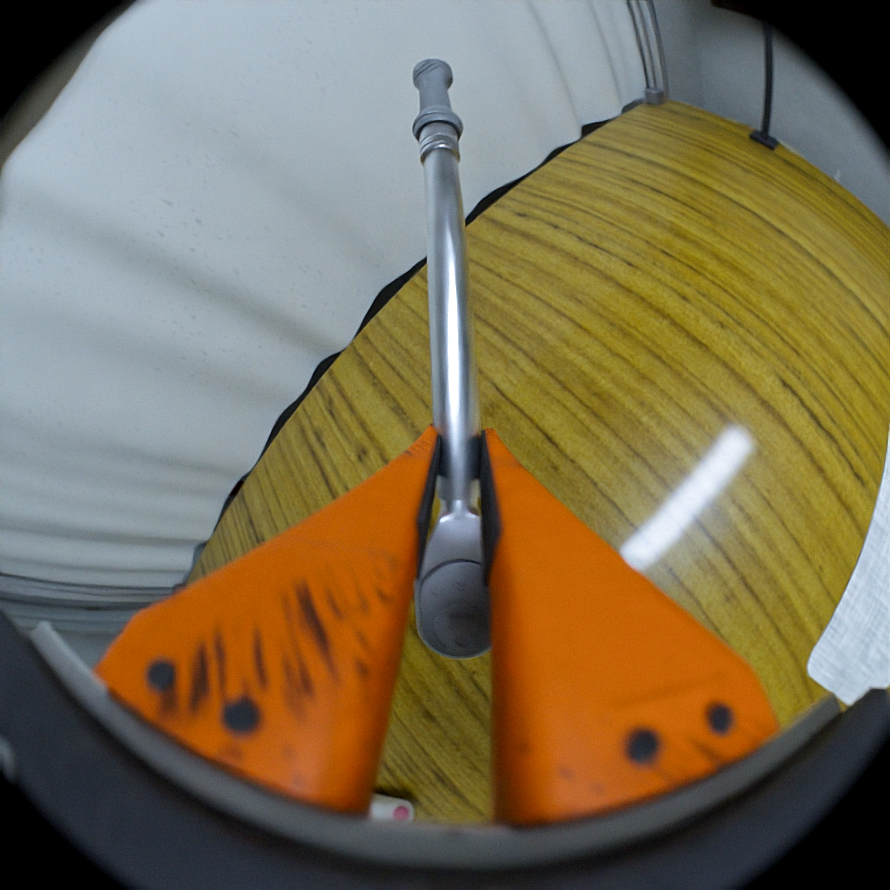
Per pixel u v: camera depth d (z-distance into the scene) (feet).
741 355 0.781
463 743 0.942
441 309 0.329
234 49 0.334
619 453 0.966
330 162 0.944
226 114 0.554
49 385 0.716
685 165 0.933
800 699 0.346
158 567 1.938
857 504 0.420
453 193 0.329
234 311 1.234
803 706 0.321
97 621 2.553
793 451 0.631
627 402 0.982
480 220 1.471
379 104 0.825
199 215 0.811
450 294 0.326
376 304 2.084
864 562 0.342
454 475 0.327
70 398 0.836
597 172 1.189
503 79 0.854
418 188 1.249
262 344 1.470
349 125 0.840
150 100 0.322
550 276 1.214
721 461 0.781
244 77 0.460
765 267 0.723
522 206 1.364
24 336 0.509
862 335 0.423
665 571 0.807
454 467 0.326
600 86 0.967
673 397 0.902
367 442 1.477
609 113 1.164
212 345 1.260
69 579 1.292
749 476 0.717
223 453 1.690
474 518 0.331
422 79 0.330
